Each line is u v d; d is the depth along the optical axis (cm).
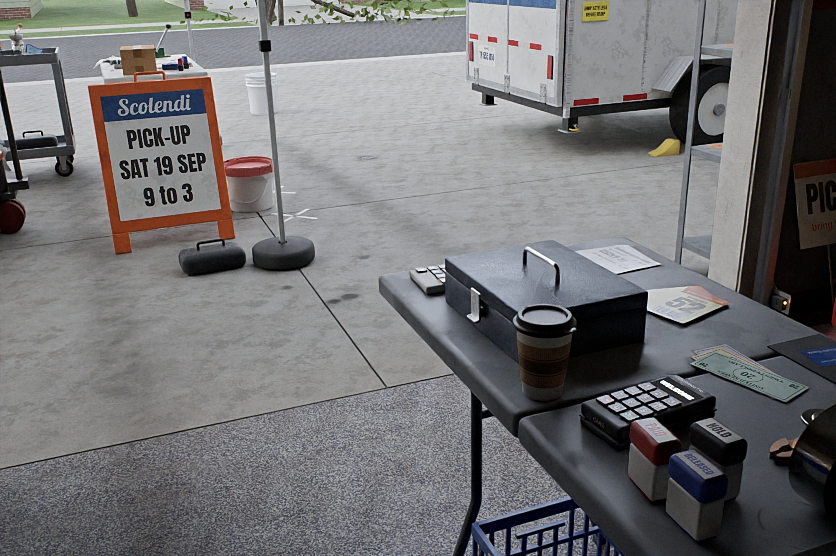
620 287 132.9
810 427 89.0
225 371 288.0
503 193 497.5
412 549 198.1
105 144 403.7
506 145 625.8
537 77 573.8
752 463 101.3
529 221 443.1
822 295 321.3
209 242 382.4
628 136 645.3
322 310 336.5
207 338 314.0
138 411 263.4
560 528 203.9
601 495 96.3
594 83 556.9
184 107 415.3
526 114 748.3
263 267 381.3
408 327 318.6
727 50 319.6
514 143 631.8
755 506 93.4
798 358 126.5
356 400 266.4
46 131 732.8
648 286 156.4
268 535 204.4
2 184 439.9
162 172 413.7
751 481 97.8
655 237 412.4
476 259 147.1
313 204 485.8
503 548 197.6
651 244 402.6
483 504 213.8
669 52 570.6
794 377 121.5
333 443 242.9
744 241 296.2
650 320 141.8
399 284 160.8
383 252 401.9
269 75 360.5
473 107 791.5
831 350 128.6
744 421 110.4
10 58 528.3
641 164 557.5
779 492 95.7
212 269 379.6
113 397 272.5
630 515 92.5
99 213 480.0
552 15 542.6
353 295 350.9
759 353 129.0
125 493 222.3
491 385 121.9
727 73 570.8
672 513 90.7
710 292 152.8
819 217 296.6
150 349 306.2
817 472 86.8
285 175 554.8
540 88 571.1
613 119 714.3
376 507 213.8
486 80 648.9
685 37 571.3
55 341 315.1
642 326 132.8
